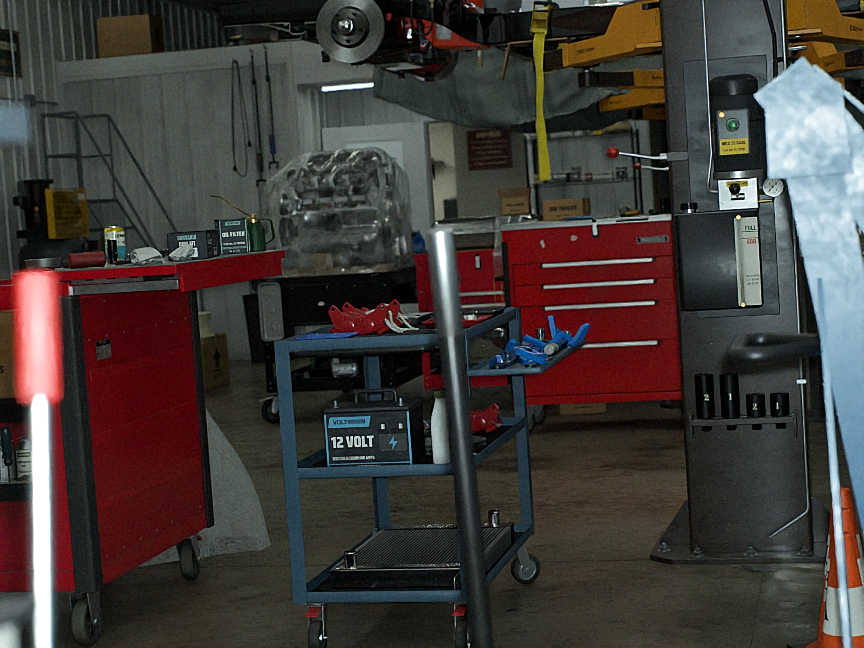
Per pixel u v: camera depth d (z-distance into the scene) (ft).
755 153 18.518
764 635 16.034
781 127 8.134
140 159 50.802
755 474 19.311
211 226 50.462
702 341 19.324
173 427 19.263
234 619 18.091
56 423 16.976
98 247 46.925
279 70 49.580
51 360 3.581
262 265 19.021
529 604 17.873
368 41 23.546
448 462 15.942
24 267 46.642
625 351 29.963
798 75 8.096
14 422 17.081
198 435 19.992
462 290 33.921
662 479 24.956
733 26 18.955
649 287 29.772
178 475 19.336
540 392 30.375
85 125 48.485
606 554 20.073
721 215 18.511
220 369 42.792
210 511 20.175
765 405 19.221
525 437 18.886
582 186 51.182
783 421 18.827
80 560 17.004
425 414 34.506
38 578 3.551
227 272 17.922
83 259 16.934
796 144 8.125
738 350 8.020
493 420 18.324
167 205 50.726
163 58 50.285
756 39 18.909
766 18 18.866
